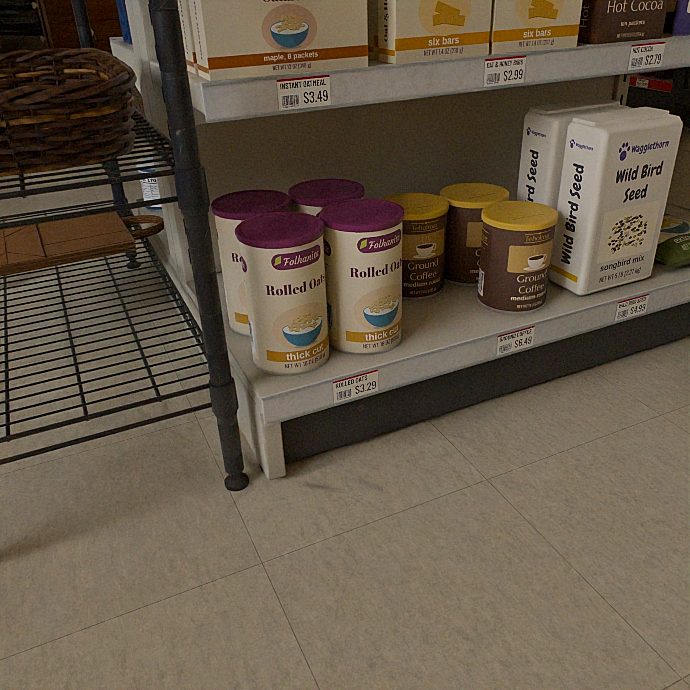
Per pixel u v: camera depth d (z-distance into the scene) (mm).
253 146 1036
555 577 708
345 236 778
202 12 677
